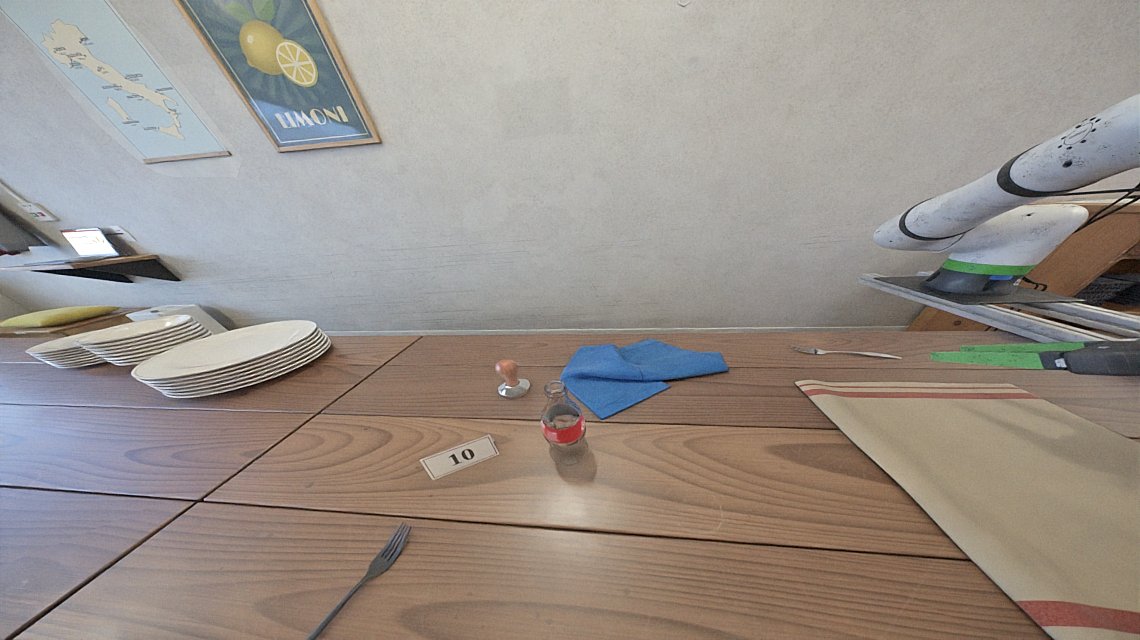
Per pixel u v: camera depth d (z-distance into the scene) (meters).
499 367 0.438
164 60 1.105
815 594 0.223
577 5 0.921
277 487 0.341
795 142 1.116
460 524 0.288
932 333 0.588
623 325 1.834
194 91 1.167
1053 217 0.562
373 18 0.980
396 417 0.445
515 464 0.351
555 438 0.295
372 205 1.431
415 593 0.238
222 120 1.230
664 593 0.229
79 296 2.080
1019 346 0.346
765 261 1.459
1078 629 0.189
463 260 1.604
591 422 0.411
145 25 1.042
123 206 1.552
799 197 1.247
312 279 1.789
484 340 0.684
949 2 0.856
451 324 1.957
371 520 0.298
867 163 1.143
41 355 0.638
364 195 1.400
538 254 1.540
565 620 0.218
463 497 0.315
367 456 0.377
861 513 0.276
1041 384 0.428
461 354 0.625
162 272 1.809
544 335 0.690
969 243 0.630
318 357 0.653
